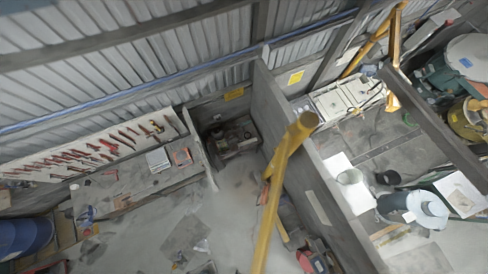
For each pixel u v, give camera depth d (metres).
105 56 1.787
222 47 2.257
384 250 3.827
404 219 3.149
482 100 4.189
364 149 4.453
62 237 3.806
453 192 3.335
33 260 3.590
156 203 4.008
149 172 3.353
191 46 2.038
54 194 3.450
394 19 2.817
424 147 4.494
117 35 1.586
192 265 3.680
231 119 3.789
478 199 3.328
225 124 3.724
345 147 4.460
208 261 3.582
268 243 1.304
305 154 2.195
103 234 3.825
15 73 1.629
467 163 1.662
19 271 3.657
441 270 3.763
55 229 3.750
